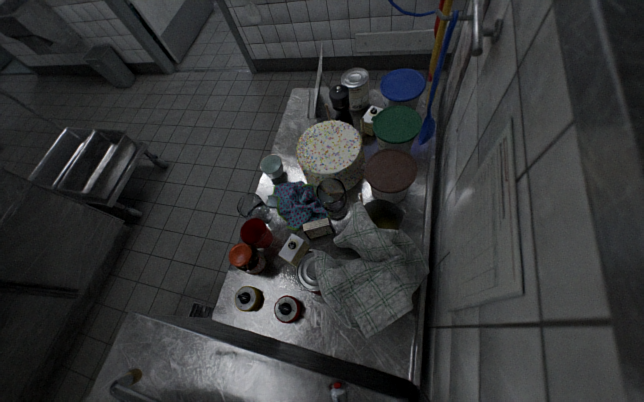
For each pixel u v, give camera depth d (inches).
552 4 10.26
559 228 8.40
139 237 81.07
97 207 90.30
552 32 10.35
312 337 28.69
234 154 87.69
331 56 89.40
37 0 94.72
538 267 9.27
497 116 15.36
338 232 33.24
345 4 73.64
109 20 97.52
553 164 9.17
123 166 77.63
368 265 24.03
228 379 26.85
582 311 7.01
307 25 81.61
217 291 68.35
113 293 74.50
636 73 6.51
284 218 34.67
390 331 27.41
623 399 5.56
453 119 28.81
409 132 31.69
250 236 33.70
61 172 83.27
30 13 93.42
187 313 67.48
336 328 28.58
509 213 11.88
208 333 32.55
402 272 23.67
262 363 26.83
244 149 87.72
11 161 112.60
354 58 88.08
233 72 107.10
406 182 28.97
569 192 8.15
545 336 8.42
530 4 12.79
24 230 56.35
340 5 74.19
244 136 90.30
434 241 30.86
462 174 21.82
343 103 33.93
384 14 73.61
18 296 56.81
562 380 7.42
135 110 109.85
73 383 65.81
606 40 7.16
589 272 6.94
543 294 8.79
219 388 26.67
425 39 76.34
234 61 110.21
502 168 13.35
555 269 8.34
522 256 10.42
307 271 27.39
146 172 92.68
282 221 35.56
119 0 92.22
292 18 80.75
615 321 5.73
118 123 108.42
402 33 76.33
